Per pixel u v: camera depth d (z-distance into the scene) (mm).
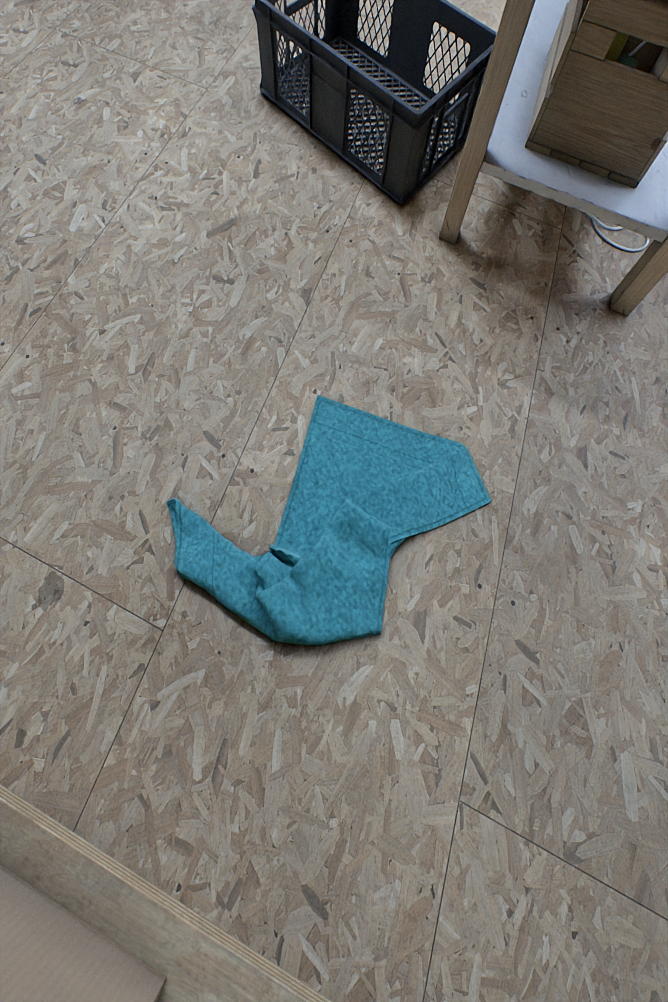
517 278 892
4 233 858
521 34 611
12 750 554
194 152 973
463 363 808
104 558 645
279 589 596
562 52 664
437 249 908
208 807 544
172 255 862
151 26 1136
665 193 762
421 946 508
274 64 973
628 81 657
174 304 819
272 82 1013
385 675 610
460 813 557
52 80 1035
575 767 582
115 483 687
